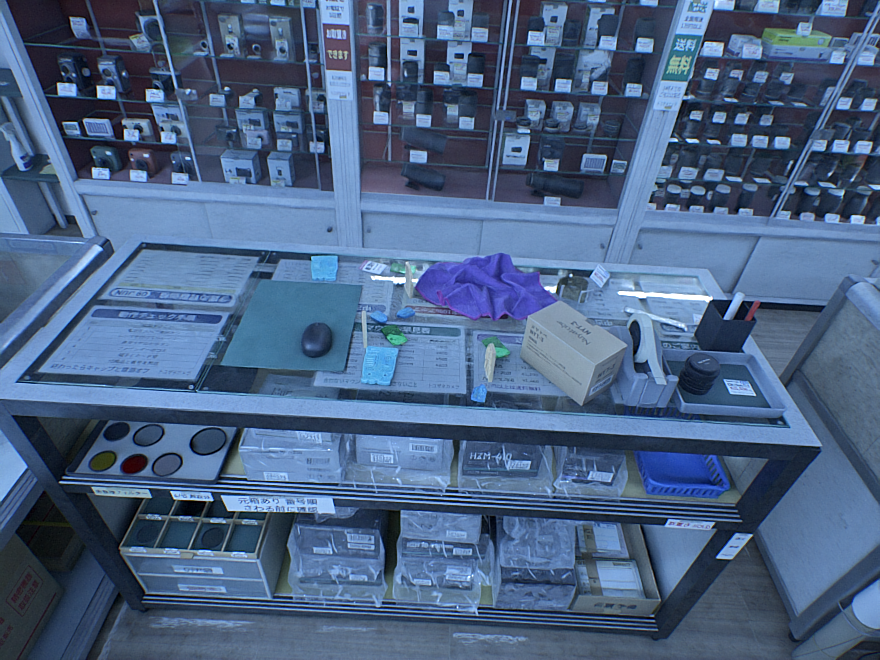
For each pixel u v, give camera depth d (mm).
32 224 3025
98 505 1324
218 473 1154
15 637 1351
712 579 1321
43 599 1441
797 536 1607
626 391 1025
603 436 988
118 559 1387
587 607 1533
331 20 2070
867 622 1321
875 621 1306
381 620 1588
